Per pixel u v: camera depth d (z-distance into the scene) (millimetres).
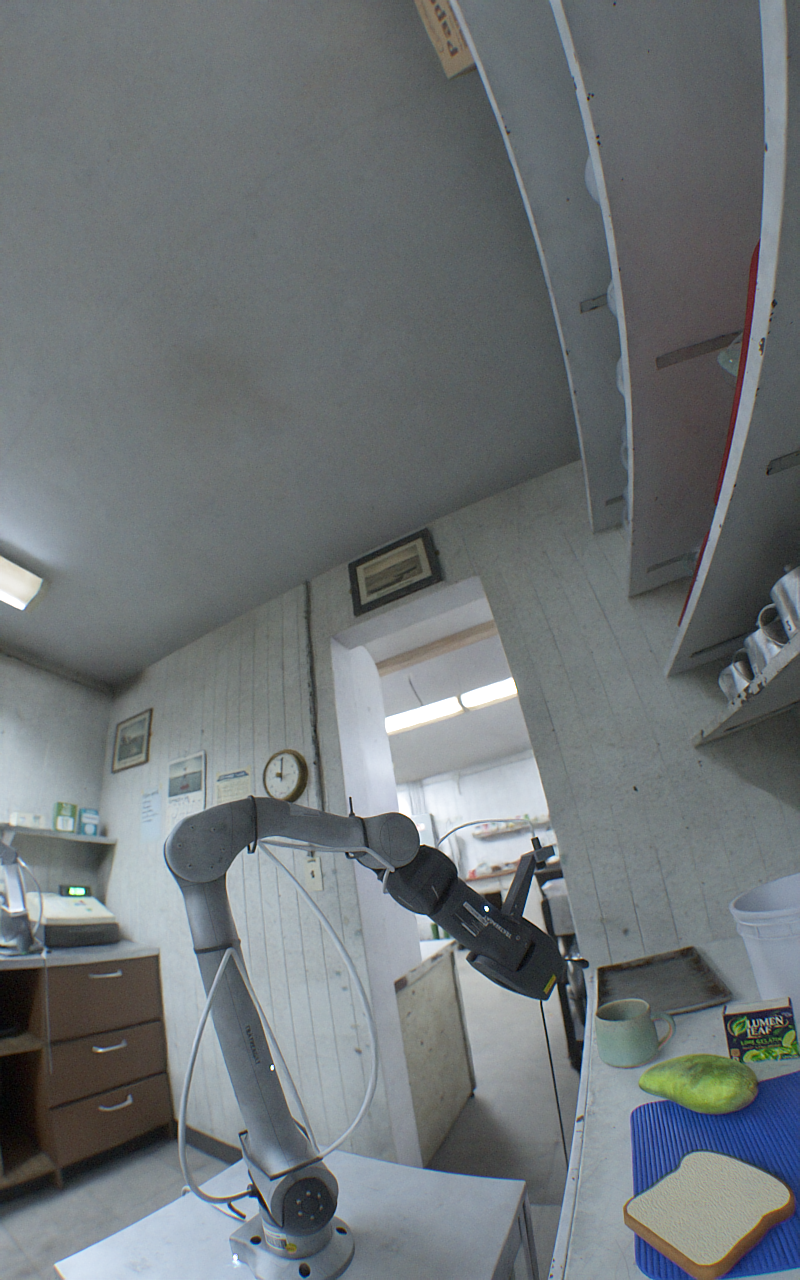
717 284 364
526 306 871
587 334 664
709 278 359
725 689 737
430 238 711
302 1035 1023
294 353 937
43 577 1444
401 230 690
